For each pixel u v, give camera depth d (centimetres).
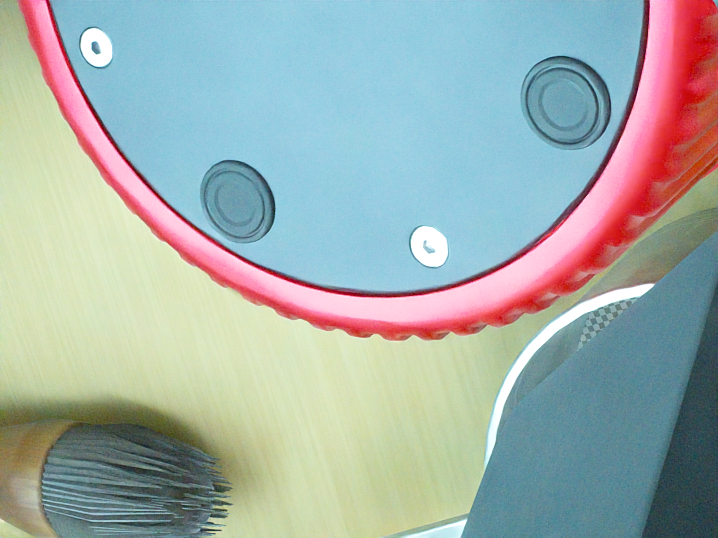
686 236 32.3
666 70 24.5
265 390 39.5
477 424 37.3
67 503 39.7
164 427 41.2
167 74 28.2
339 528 39.8
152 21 28.0
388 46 26.3
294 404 39.3
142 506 38.9
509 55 25.5
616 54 24.7
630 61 24.7
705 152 26.2
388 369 37.9
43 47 29.2
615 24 24.6
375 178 27.1
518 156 25.9
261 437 40.0
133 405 41.4
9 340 42.5
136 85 28.6
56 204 40.4
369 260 27.7
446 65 26.0
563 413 5.4
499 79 25.7
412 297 27.5
